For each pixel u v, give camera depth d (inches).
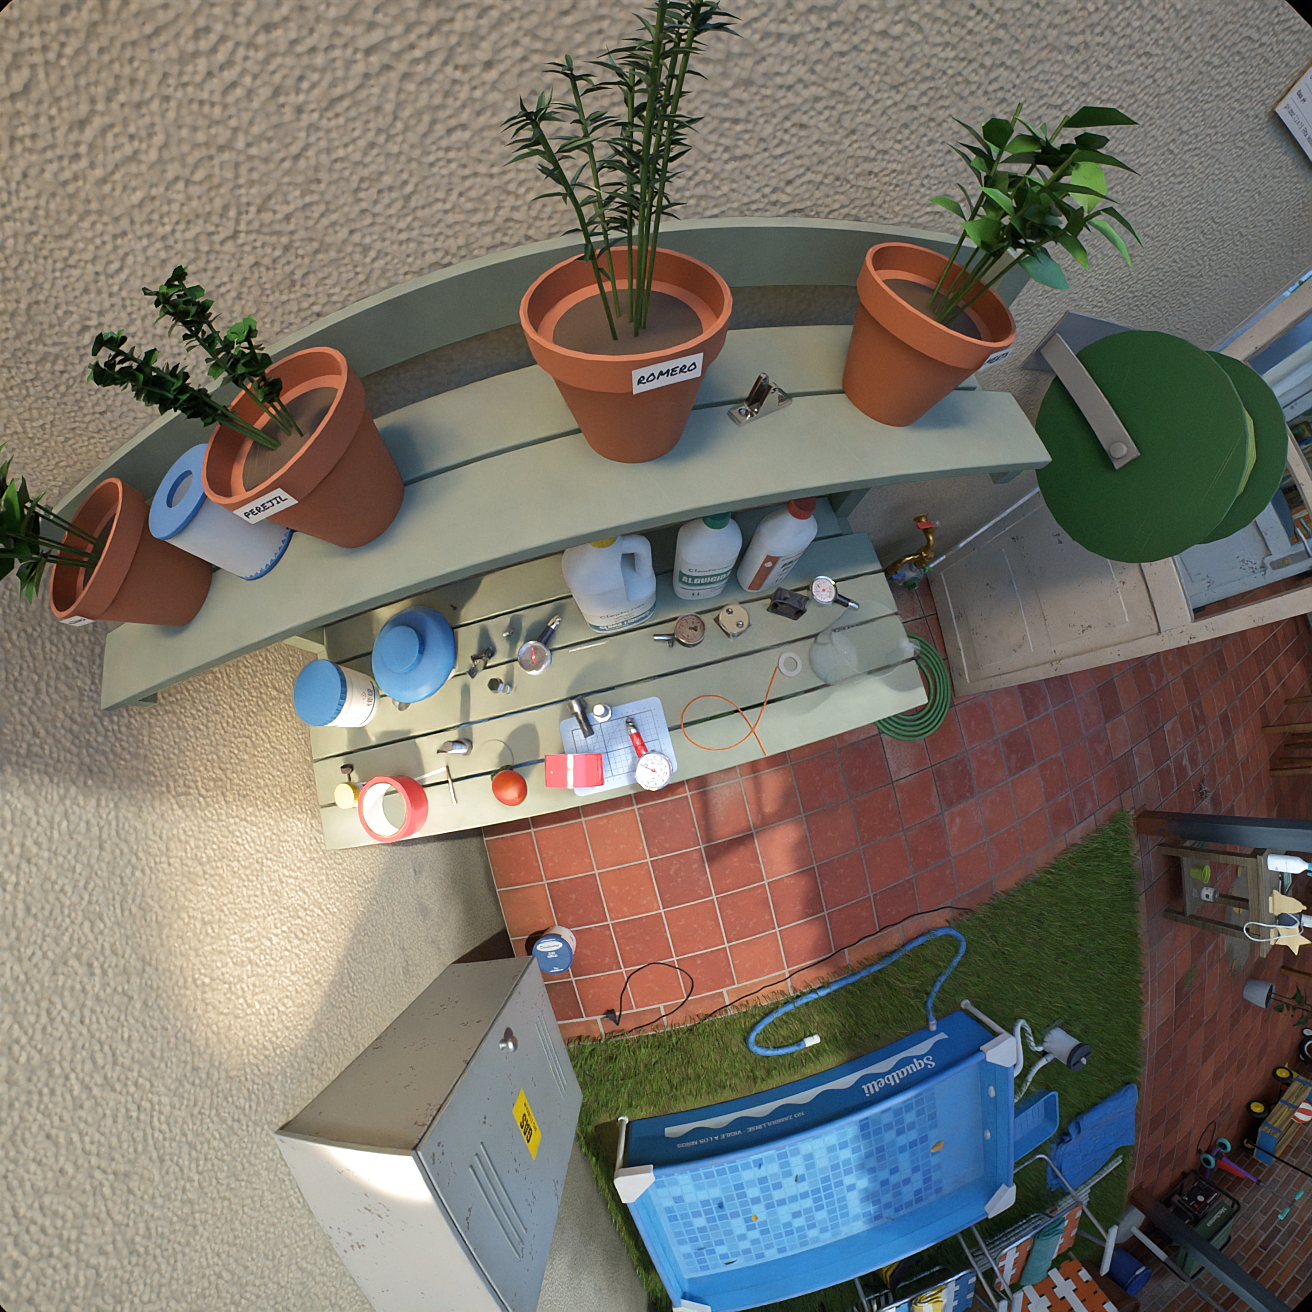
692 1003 50.47
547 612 28.81
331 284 8.56
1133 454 13.29
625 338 9.32
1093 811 53.76
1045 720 57.68
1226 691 57.01
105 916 9.42
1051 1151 37.46
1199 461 10.23
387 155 5.89
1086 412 15.09
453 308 10.24
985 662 51.40
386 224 7.62
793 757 57.76
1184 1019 40.85
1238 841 31.64
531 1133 21.89
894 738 57.94
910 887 53.11
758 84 5.88
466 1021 25.48
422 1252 10.19
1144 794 53.62
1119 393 13.05
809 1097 42.61
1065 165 3.69
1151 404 11.60
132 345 6.52
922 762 57.05
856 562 29.33
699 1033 48.41
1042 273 6.38
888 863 54.07
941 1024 46.57
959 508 39.33
